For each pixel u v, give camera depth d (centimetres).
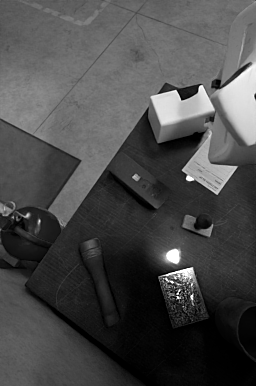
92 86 158.8
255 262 46.2
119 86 157.8
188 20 177.4
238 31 28.9
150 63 163.8
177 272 45.4
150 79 158.7
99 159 138.9
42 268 47.5
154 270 46.4
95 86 158.7
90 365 35.5
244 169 53.2
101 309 42.2
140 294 45.0
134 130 58.1
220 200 50.9
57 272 47.1
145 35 173.7
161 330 42.8
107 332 43.0
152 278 45.9
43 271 47.3
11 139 146.0
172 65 162.3
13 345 28.5
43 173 136.7
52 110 153.2
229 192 51.4
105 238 49.1
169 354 41.4
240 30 28.5
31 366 26.9
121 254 47.8
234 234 48.2
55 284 46.3
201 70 159.6
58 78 162.6
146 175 49.3
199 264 46.5
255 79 19.8
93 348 41.9
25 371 25.5
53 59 169.2
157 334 42.6
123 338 42.6
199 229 47.2
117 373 38.4
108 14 183.7
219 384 39.6
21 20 185.6
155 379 40.3
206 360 40.9
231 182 52.2
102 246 48.5
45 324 39.2
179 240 48.3
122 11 184.2
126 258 47.5
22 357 27.4
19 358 26.9
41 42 175.9
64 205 129.8
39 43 175.6
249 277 45.3
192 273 45.2
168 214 50.3
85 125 147.9
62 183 134.0
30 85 161.5
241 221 49.1
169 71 160.5
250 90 20.1
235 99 20.4
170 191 47.8
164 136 53.5
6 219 45.6
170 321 43.2
